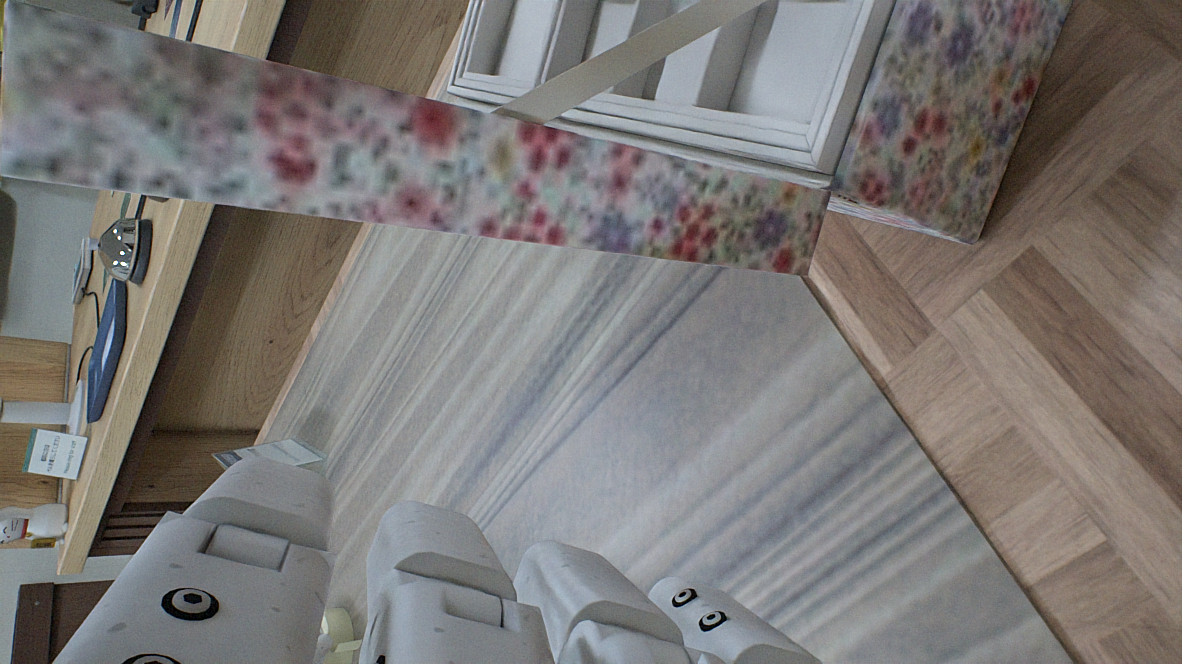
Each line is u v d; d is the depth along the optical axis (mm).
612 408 416
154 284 966
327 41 1022
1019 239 265
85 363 1402
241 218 1176
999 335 267
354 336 712
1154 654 224
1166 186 235
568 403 447
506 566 476
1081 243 251
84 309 1520
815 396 318
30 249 3000
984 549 260
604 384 424
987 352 269
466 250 565
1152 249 235
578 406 440
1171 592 222
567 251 466
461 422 541
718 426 356
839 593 299
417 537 87
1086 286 248
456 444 542
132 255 995
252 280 1269
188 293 1030
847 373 308
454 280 574
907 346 292
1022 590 250
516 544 471
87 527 1268
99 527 1328
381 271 682
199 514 75
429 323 597
